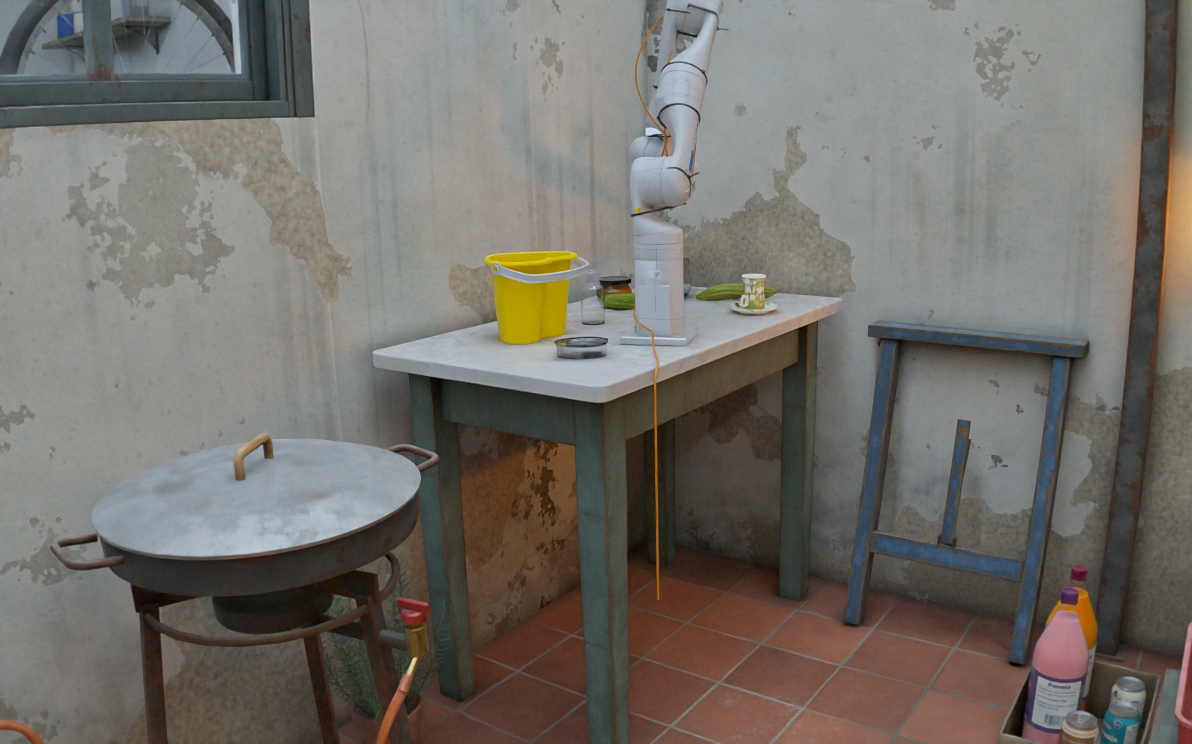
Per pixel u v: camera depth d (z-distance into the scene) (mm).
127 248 1424
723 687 2030
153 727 1219
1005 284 2110
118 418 1443
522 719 1929
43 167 1294
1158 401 1961
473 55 1997
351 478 1241
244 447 1231
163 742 1231
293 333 1709
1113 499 1983
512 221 2163
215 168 1536
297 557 1099
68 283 1350
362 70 1762
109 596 1453
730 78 2398
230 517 1114
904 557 2198
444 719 1930
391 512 1191
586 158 2358
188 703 1592
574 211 2344
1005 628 2215
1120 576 2002
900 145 2184
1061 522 2137
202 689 1614
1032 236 2053
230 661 1660
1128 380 1919
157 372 1492
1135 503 1956
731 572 2595
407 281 1924
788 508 2372
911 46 2119
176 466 1295
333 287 1772
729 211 2479
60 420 1362
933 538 2331
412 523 1270
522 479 2297
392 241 1879
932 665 2074
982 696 1937
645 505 2769
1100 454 2056
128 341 1444
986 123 2060
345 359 1816
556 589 2459
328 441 1407
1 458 1289
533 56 2153
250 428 1654
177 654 1567
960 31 2048
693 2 1891
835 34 2216
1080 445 2079
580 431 1632
